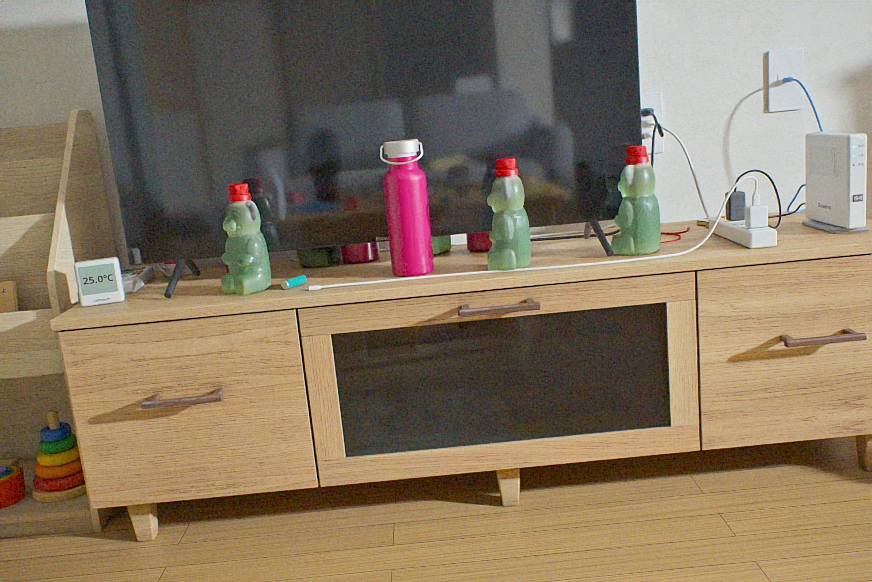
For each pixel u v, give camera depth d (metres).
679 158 1.744
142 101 1.428
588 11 1.416
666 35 1.693
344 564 1.350
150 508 1.472
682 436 1.414
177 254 1.483
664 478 1.542
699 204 1.764
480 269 1.427
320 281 1.454
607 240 1.444
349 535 1.442
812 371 1.396
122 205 1.463
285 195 1.466
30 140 1.680
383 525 1.465
